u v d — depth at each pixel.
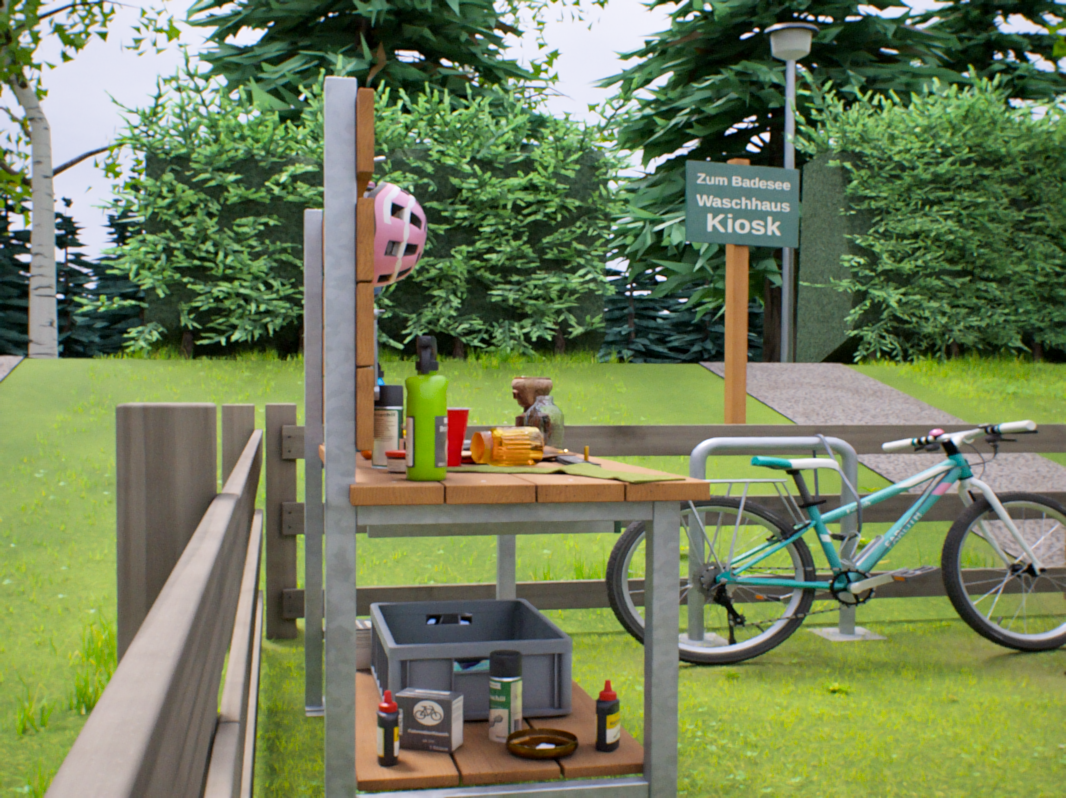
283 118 10.314
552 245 8.348
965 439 3.447
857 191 8.746
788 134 9.858
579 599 3.674
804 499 3.331
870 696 2.898
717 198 5.726
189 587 0.627
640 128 14.006
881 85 12.677
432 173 8.249
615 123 14.220
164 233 7.597
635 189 14.281
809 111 13.177
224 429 3.349
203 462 1.161
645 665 1.717
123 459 1.145
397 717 1.717
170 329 7.850
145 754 0.348
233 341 8.130
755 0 12.795
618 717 1.800
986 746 2.491
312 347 2.736
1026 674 3.129
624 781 1.702
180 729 0.472
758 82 12.492
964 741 2.526
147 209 7.835
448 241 8.346
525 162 8.408
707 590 3.217
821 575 3.834
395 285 8.219
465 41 11.400
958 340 9.080
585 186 8.446
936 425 3.897
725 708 2.783
